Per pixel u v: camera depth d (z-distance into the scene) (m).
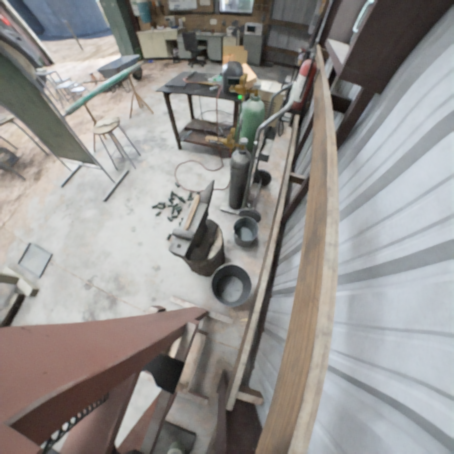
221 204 1.801
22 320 1.221
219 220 1.755
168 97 1.581
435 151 0.268
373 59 0.412
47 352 0.127
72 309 1.317
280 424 0.252
